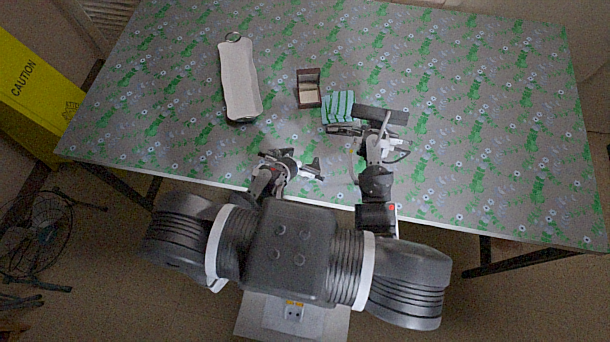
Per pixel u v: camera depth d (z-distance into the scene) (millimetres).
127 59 1115
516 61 1095
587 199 887
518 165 932
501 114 1006
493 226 858
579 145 958
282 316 1028
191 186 1739
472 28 1162
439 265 370
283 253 365
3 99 1177
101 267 1566
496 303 1482
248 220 408
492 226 858
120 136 985
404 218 886
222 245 393
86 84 1939
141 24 1185
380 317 380
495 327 1441
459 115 1006
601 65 1396
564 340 1417
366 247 388
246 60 1101
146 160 950
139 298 1505
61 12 1693
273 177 639
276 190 655
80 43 1851
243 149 963
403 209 880
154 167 940
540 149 953
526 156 944
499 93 1040
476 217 869
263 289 354
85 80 1926
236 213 417
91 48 1919
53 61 1698
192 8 1218
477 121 996
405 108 1019
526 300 1486
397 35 1151
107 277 1546
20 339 1438
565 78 1063
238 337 1433
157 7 1223
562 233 848
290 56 1114
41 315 1478
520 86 1051
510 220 864
